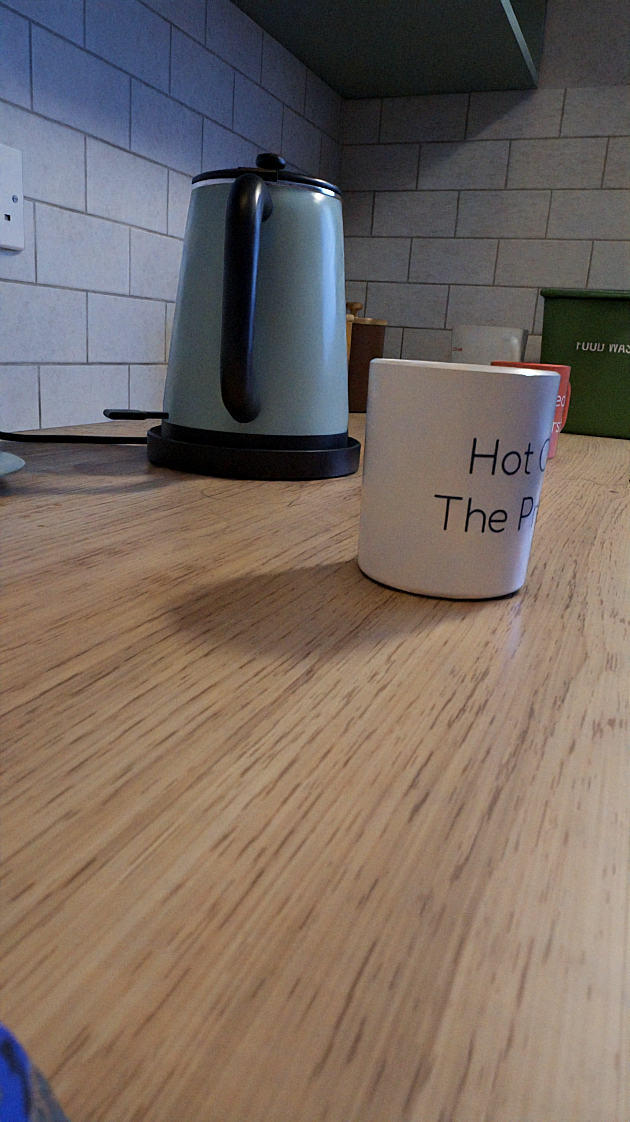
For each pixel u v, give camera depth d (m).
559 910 0.146
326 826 0.167
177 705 0.217
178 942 0.132
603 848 0.166
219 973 0.126
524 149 1.222
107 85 0.779
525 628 0.298
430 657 0.264
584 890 0.152
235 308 0.496
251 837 0.162
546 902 0.148
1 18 0.647
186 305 0.583
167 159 0.891
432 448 0.307
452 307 1.324
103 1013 0.117
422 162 1.288
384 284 1.361
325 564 0.367
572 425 1.100
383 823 0.170
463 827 0.170
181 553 0.369
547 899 0.149
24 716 0.205
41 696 0.217
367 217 1.346
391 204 1.324
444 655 0.266
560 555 0.413
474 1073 0.111
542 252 1.246
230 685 0.232
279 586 0.329
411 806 0.177
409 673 0.249
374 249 1.354
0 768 0.181
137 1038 0.113
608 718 0.227
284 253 0.555
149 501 0.478
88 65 0.750
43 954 0.128
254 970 0.127
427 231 1.311
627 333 1.037
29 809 0.166
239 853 0.157
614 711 0.232
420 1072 0.111
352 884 0.150
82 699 0.217
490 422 0.300
